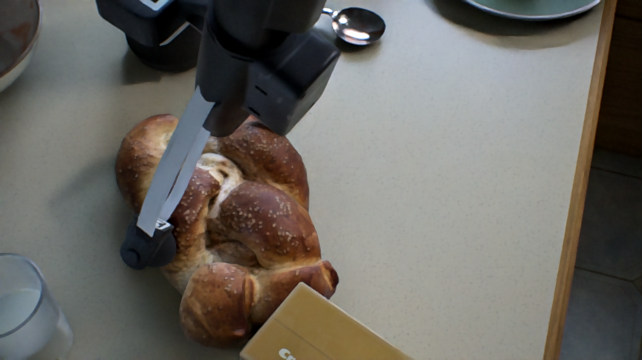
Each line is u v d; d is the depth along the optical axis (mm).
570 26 767
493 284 621
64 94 728
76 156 690
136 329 603
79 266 633
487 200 662
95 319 608
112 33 768
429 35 763
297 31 390
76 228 652
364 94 724
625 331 1388
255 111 450
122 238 646
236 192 588
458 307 611
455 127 703
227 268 564
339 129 703
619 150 1580
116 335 601
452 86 729
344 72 739
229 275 559
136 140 632
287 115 430
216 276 558
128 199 626
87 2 791
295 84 412
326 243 642
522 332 599
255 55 412
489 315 607
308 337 482
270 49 416
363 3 787
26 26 731
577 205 659
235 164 621
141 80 736
